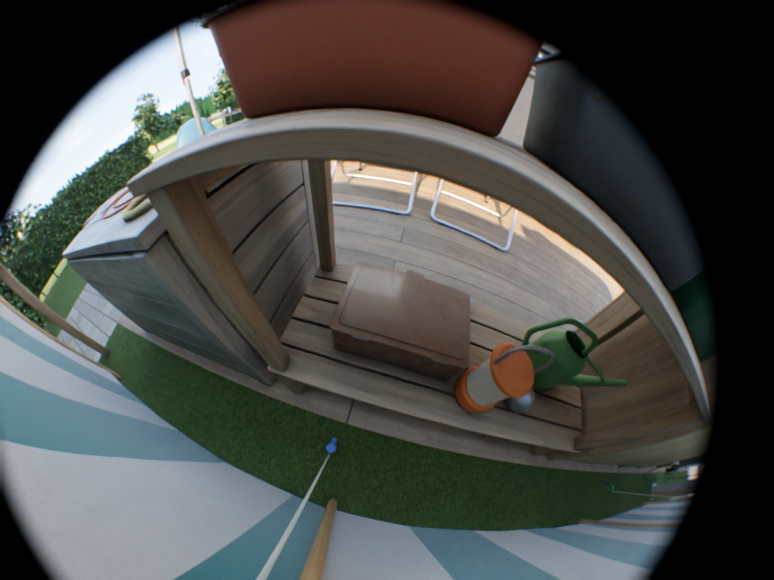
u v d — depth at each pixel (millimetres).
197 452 418
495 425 406
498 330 506
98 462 123
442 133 52
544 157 88
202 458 399
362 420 610
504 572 175
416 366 426
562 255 1046
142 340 717
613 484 413
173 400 617
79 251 182
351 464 561
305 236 553
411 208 997
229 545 159
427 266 858
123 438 223
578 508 419
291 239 488
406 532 374
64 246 1190
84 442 126
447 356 374
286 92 85
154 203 100
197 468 322
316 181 329
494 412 418
